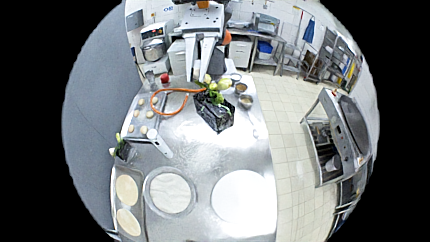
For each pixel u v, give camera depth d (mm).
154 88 809
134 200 406
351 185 846
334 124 955
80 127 264
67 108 137
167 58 1951
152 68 1917
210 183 504
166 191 452
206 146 597
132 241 240
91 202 189
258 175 496
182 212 402
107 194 379
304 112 1851
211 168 541
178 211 408
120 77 584
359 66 1646
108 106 505
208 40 231
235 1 1301
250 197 443
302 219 928
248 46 1822
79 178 175
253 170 541
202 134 631
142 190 434
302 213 981
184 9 1557
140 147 567
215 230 381
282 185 1224
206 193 478
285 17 1599
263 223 397
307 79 2481
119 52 491
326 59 2014
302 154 1437
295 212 1008
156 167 522
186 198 447
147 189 437
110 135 530
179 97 762
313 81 2486
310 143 1530
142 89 807
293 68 2254
